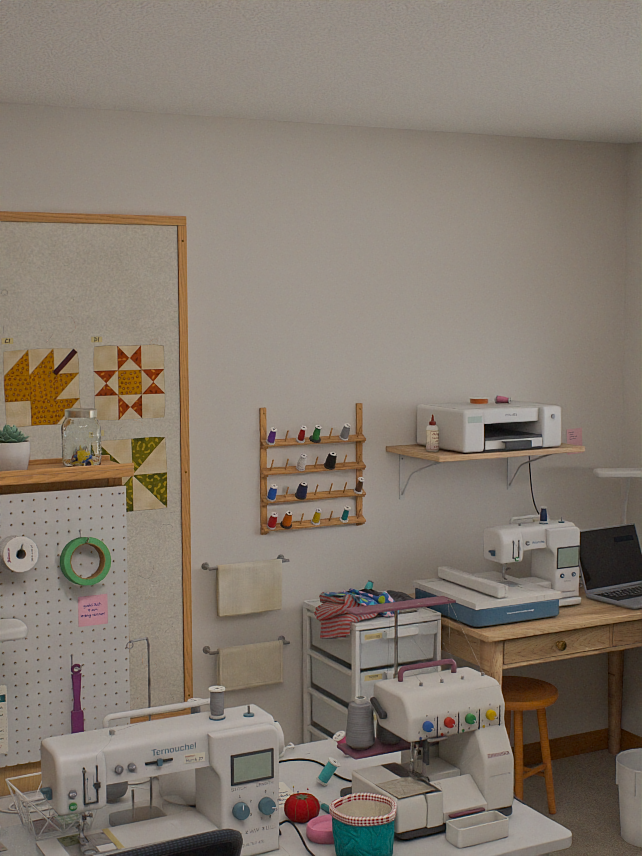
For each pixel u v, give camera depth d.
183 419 4.299
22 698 2.855
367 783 2.706
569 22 2.840
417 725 2.654
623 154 5.095
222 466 4.414
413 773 2.722
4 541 2.780
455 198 4.753
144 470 4.255
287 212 4.445
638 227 5.070
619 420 5.202
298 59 3.270
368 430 4.668
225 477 4.423
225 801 2.464
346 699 4.345
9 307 4.006
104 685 2.941
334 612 4.278
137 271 4.187
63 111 4.058
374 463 4.691
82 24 2.843
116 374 4.182
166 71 3.437
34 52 3.165
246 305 4.404
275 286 4.448
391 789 2.654
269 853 2.517
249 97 3.889
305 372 4.530
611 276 5.120
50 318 4.068
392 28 2.897
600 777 4.991
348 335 4.596
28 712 2.864
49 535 2.852
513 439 4.529
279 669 4.513
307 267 4.498
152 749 2.404
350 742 2.799
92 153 4.112
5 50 3.138
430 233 4.717
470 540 4.916
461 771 2.785
